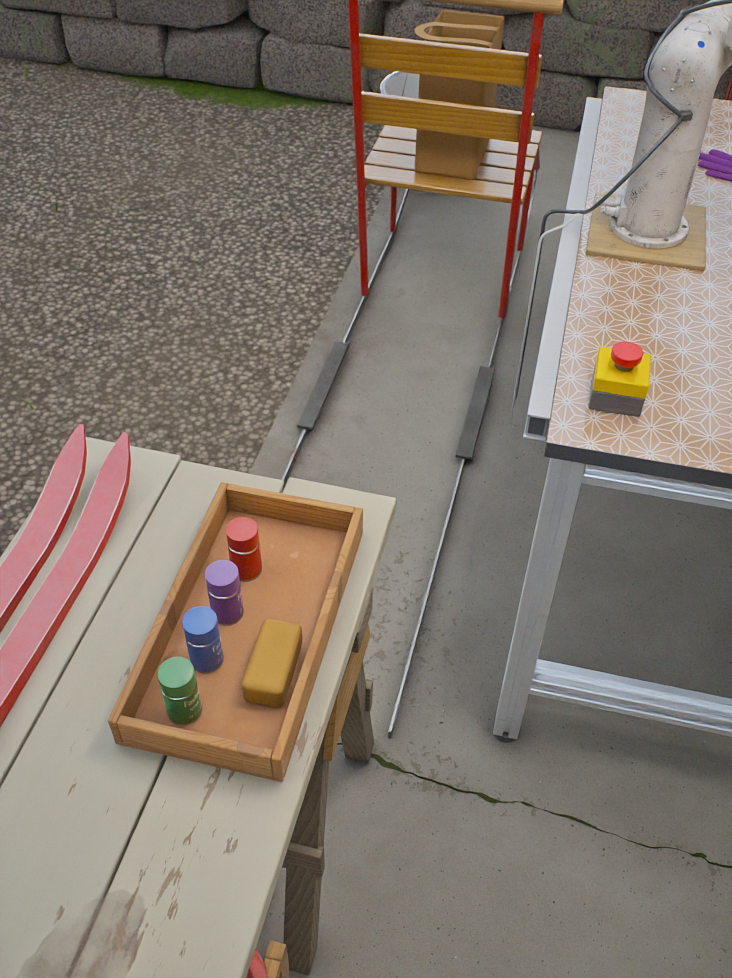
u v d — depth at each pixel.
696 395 1.306
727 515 2.205
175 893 0.892
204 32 3.558
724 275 1.500
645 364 1.265
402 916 1.589
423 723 1.833
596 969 1.536
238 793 0.959
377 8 3.372
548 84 3.365
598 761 1.783
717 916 1.595
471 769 1.769
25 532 1.174
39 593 1.111
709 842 1.681
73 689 1.038
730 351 1.372
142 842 0.924
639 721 1.841
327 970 1.531
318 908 1.479
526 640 1.584
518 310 2.730
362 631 1.155
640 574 2.085
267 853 0.918
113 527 1.183
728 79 3.202
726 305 1.447
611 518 2.195
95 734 1.002
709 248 1.552
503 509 2.210
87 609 1.111
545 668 1.659
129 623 1.098
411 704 1.861
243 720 1.009
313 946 1.507
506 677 1.654
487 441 2.363
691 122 1.398
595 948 1.558
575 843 1.677
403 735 1.815
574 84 3.342
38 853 0.916
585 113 1.876
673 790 1.746
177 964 0.850
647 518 2.196
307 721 1.015
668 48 1.342
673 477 1.233
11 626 1.093
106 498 1.195
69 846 0.921
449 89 2.286
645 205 1.503
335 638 1.087
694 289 1.474
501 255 2.919
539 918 1.590
